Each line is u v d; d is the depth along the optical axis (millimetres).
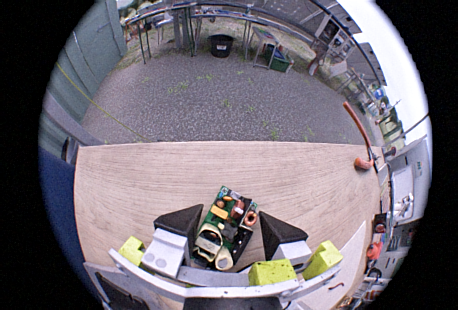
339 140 1417
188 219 75
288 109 1333
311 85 1757
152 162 131
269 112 1245
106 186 99
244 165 154
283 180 157
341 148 212
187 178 135
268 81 1455
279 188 152
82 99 576
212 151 152
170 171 133
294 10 1031
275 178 156
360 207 171
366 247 127
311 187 162
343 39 893
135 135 881
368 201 186
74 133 89
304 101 1487
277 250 61
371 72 1376
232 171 148
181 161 140
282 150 173
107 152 115
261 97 1304
